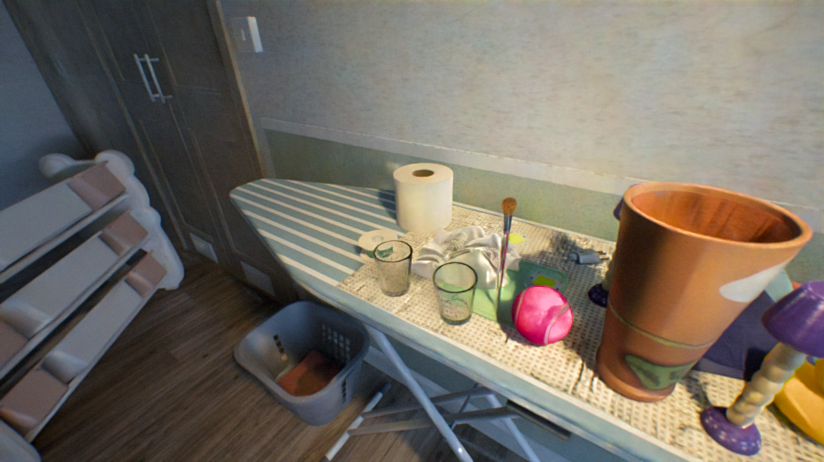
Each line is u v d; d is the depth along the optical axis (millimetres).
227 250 1840
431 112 750
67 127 2544
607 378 344
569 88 578
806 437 303
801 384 303
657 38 488
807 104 434
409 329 429
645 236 254
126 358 1479
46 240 1143
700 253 228
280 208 745
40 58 2270
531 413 370
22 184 2434
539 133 638
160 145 1764
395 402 1264
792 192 477
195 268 2047
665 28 478
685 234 228
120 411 1267
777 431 308
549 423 360
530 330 370
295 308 1389
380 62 769
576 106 584
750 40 438
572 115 593
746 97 462
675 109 511
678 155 533
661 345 284
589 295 465
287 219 699
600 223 646
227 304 1760
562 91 586
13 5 2109
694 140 514
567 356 385
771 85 445
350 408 1249
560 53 563
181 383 1362
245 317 1673
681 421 318
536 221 720
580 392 346
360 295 486
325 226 668
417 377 1253
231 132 1282
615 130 566
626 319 298
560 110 601
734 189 512
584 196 641
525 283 490
